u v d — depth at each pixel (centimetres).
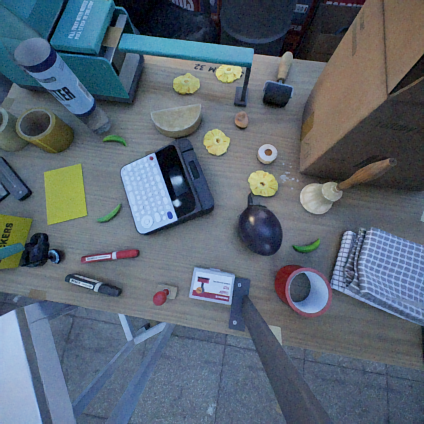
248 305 27.1
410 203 35.7
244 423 98.0
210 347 105.9
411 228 34.7
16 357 27.9
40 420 26.2
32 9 27.1
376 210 35.5
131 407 41.9
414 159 26.4
